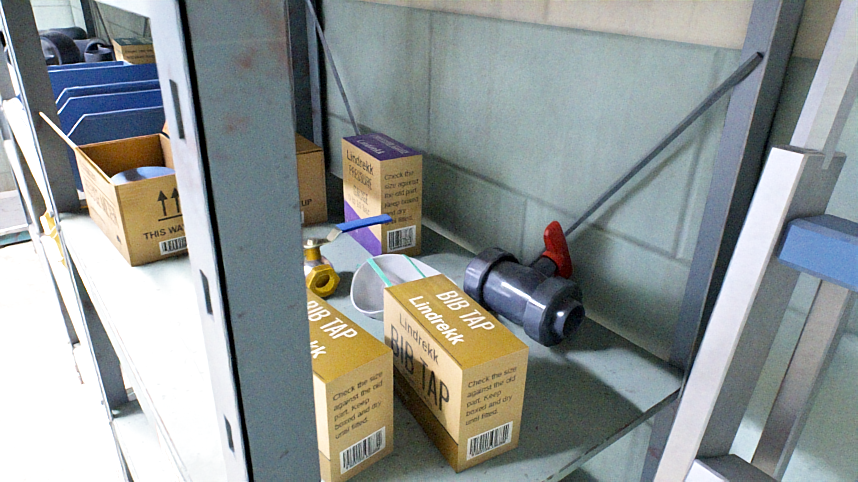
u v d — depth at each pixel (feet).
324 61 3.437
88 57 5.851
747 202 1.616
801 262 1.179
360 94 3.207
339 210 3.062
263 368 0.826
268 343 0.816
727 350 1.290
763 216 1.212
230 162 0.693
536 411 1.732
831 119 1.177
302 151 2.727
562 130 2.150
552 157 2.220
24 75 2.685
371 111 3.160
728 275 1.276
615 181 2.020
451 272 2.486
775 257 1.233
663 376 1.891
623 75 1.896
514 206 2.451
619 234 2.060
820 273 1.154
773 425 1.511
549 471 1.530
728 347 1.288
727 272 1.279
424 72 2.714
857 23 1.127
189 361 1.909
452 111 2.622
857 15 1.125
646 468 2.157
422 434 1.639
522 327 2.126
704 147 1.740
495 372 1.437
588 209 2.056
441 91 2.649
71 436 5.582
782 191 1.181
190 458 1.544
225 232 0.720
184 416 1.682
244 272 0.755
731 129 1.615
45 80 2.740
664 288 1.967
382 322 2.135
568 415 1.720
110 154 2.853
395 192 2.439
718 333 1.303
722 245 1.616
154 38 0.698
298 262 0.799
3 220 9.168
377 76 3.032
